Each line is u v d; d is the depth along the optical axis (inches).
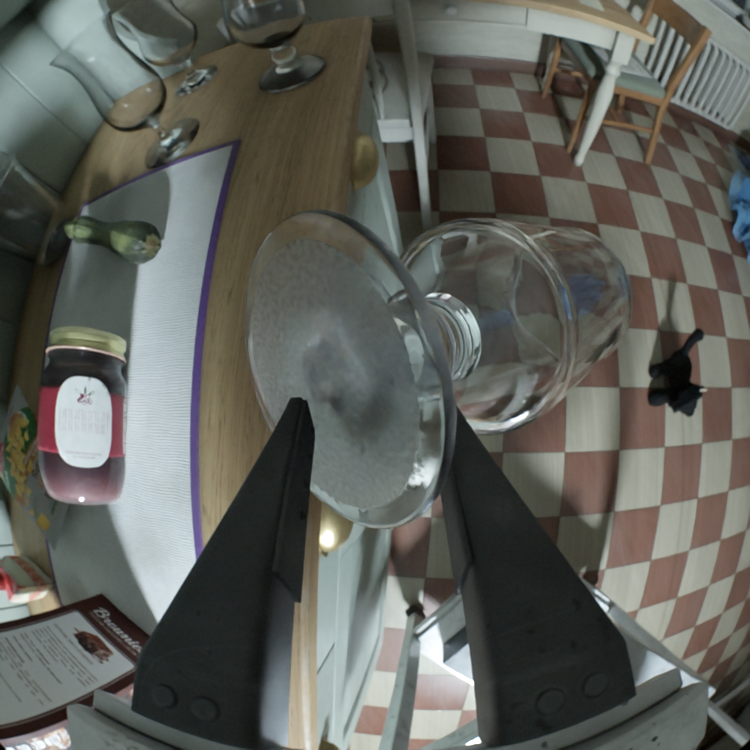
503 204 46.61
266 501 2.64
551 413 40.40
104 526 9.57
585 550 36.06
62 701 2.95
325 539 12.12
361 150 15.06
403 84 32.02
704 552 31.28
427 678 35.40
